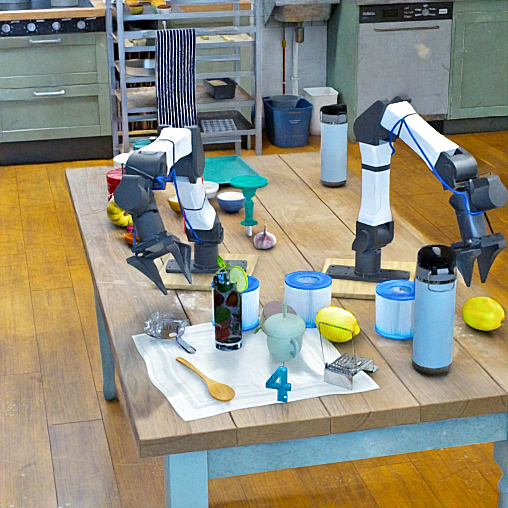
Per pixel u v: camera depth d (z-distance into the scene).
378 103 2.503
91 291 4.778
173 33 4.783
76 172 3.639
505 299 4.658
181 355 2.354
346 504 3.248
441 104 7.062
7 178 6.362
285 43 7.279
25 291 4.784
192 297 2.650
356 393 2.190
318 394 2.182
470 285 2.705
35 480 3.382
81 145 6.688
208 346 2.394
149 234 2.216
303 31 7.155
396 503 3.250
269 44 7.294
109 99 6.569
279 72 7.373
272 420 2.092
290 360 2.317
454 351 2.363
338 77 7.187
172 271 2.761
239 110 5.497
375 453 2.247
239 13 4.917
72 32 6.393
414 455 3.499
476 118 7.205
